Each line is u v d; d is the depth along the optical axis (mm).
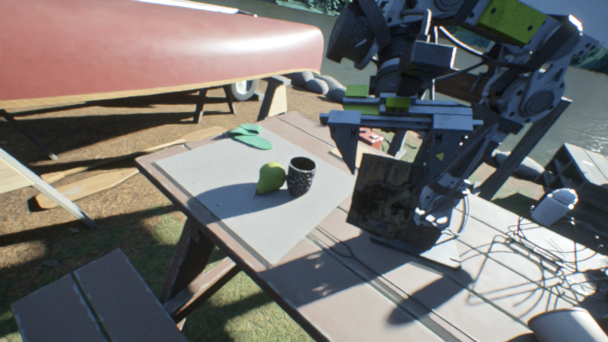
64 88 981
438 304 474
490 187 1868
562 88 372
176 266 676
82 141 1878
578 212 1752
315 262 503
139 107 2503
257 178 690
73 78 987
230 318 1053
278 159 791
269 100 1967
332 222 606
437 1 294
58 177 1509
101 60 1024
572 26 313
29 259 1106
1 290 989
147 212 1435
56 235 1221
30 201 1356
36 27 888
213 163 711
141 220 1381
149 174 637
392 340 406
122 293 664
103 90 1073
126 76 1113
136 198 1509
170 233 1346
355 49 335
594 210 1697
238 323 1043
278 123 1029
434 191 485
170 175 636
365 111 328
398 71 278
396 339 408
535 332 432
